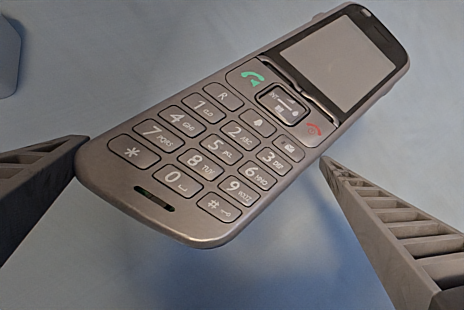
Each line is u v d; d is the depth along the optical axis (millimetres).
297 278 249
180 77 224
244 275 228
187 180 103
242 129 117
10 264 165
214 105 114
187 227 100
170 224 98
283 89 131
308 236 260
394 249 83
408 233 99
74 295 177
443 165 368
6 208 62
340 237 277
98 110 195
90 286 181
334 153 287
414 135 348
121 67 206
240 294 224
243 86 122
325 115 141
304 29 145
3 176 72
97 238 186
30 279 168
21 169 73
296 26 285
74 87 191
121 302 187
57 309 172
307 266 256
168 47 223
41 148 85
